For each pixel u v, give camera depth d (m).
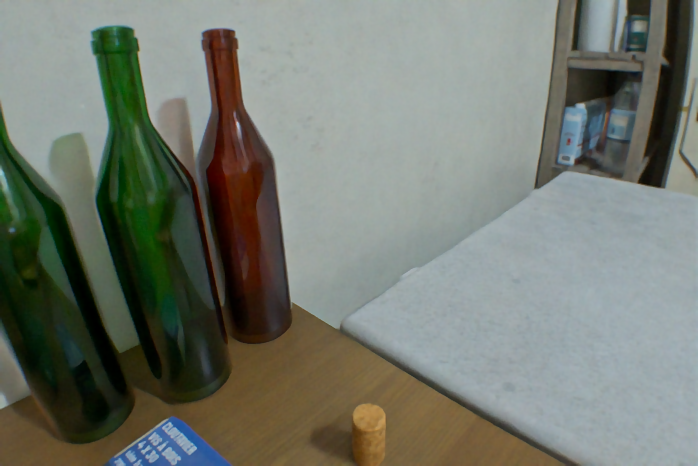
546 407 0.313
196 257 0.423
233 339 0.398
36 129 0.280
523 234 0.644
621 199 0.798
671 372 0.333
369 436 0.245
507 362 0.367
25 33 0.253
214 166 0.410
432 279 0.518
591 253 0.571
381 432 0.249
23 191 0.285
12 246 0.288
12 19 0.242
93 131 0.314
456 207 0.864
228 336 0.403
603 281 0.495
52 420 0.293
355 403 0.317
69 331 0.340
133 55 0.320
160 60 0.338
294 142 0.480
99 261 0.347
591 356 0.366
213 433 0.290
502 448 0.270
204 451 0.234
